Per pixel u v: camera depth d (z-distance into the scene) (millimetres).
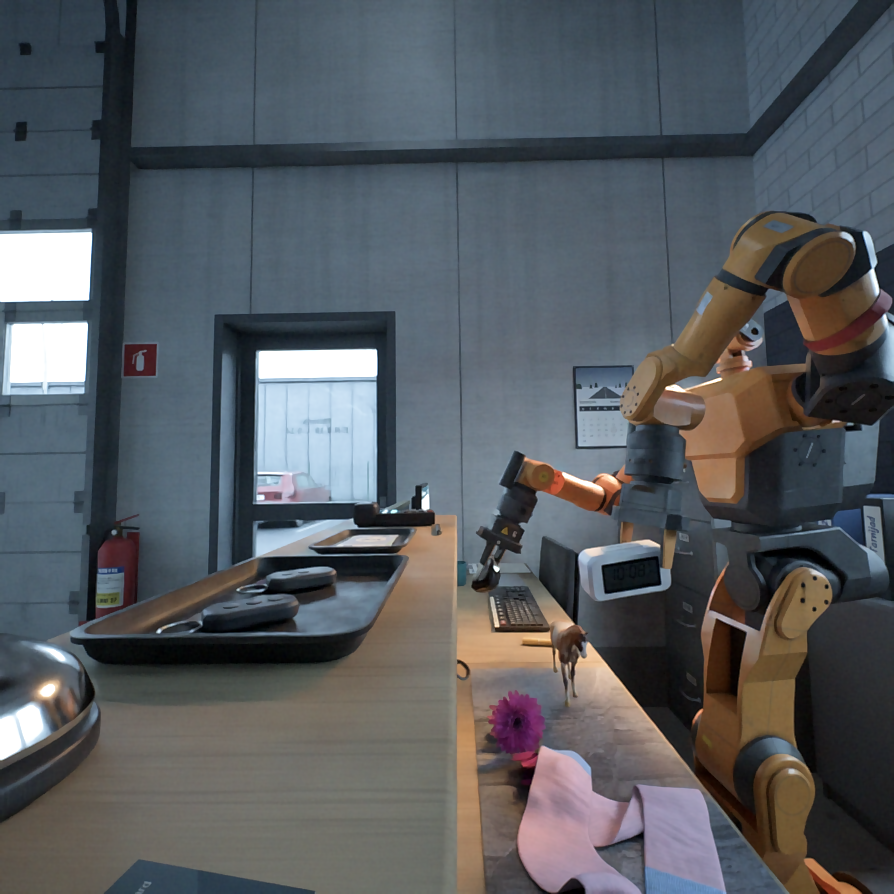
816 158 1933
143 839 126
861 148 1720
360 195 2353
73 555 2178
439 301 2305
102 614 2032
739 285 555
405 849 121
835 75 1831
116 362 2299
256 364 2493
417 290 2311
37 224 2306
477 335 2289
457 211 2352
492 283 2309
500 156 2322
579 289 2301
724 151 2310
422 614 328
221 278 2328
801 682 1681
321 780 149
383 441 2446
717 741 829
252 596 379
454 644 271
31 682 147
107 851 122
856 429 767
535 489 1040
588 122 2367
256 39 2425
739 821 848
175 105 2403
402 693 208
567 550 1657
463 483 2235
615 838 504
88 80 2361
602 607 2182
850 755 1411
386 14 2427
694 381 2258
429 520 922
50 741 145
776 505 778
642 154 2323
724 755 805
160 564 2223
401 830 127
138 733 179
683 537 1960
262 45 2422
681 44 2393
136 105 2405
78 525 2189
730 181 2333
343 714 191
